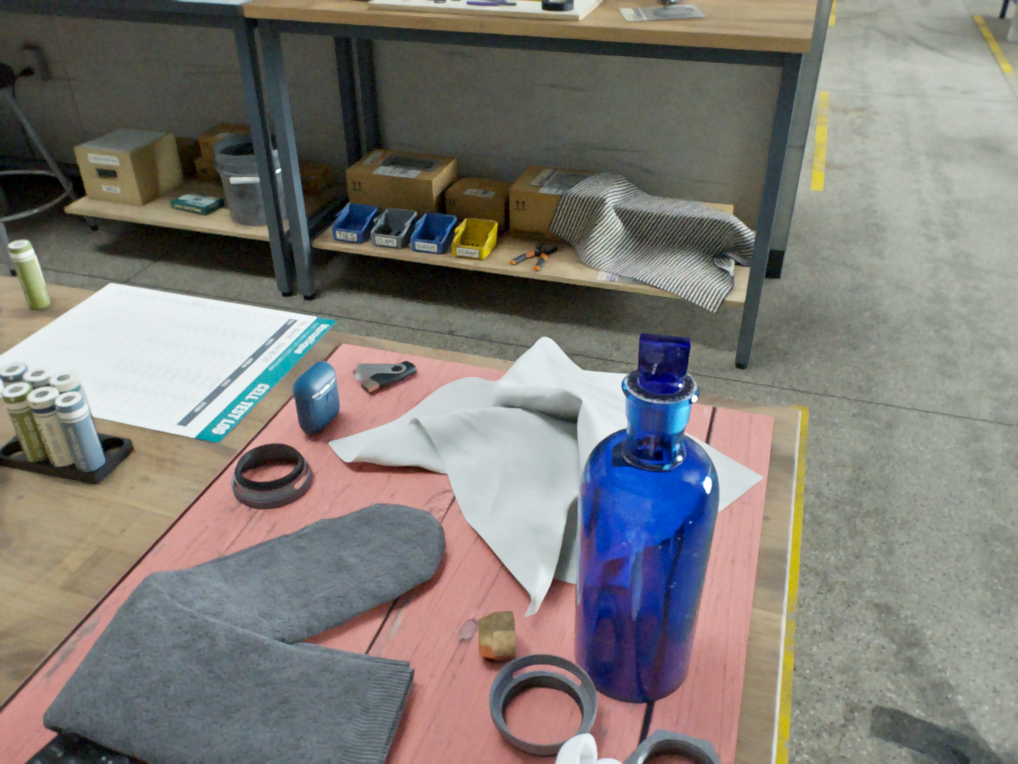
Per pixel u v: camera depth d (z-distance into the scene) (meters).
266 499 0.658
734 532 0.637
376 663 0.527
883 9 6.639
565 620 0.569
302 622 0.552
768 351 2.559
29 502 0.672
